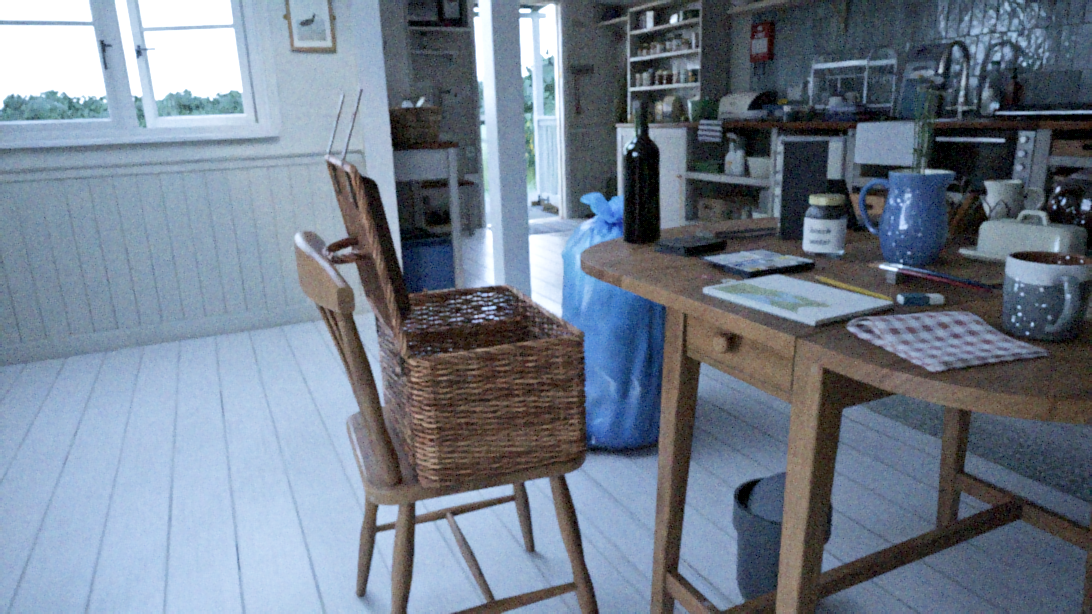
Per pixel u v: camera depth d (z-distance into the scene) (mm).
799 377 969
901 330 833
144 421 2581
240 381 2943
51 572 1724
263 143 3497
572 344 1186
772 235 1478
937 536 1416
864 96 4008
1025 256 866
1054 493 1905
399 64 4807
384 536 1822
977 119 3450
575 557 1325
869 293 1025
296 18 3424
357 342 1071
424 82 6088
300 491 2057
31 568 1743
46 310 3268
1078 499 1873
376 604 1569
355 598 1591
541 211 7552
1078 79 3309
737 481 2024
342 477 2128
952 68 3844
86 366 3197
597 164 6971
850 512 1853
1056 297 800
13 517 1975
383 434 1138
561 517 1309
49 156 3149
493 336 1575
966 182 3275
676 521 1312
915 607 1499
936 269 1175
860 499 1911
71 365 3218
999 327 875
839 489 1964
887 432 2287
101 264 3318
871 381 775
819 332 882
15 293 3203
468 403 1148
